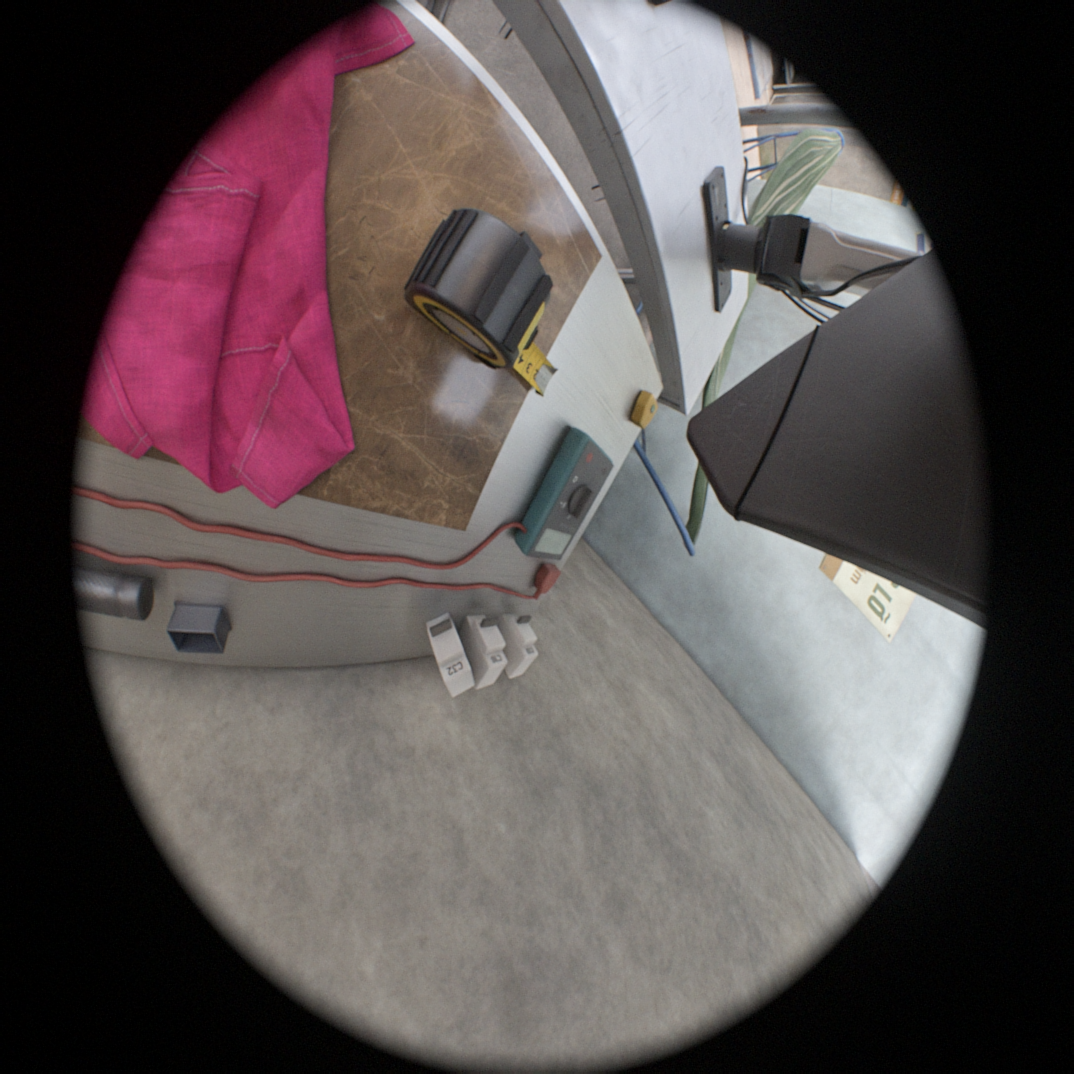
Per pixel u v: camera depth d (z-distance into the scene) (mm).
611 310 208
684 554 1144
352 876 90
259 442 92
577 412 259
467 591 304
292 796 106
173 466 56
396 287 108
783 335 785
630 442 357
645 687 610
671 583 1171
